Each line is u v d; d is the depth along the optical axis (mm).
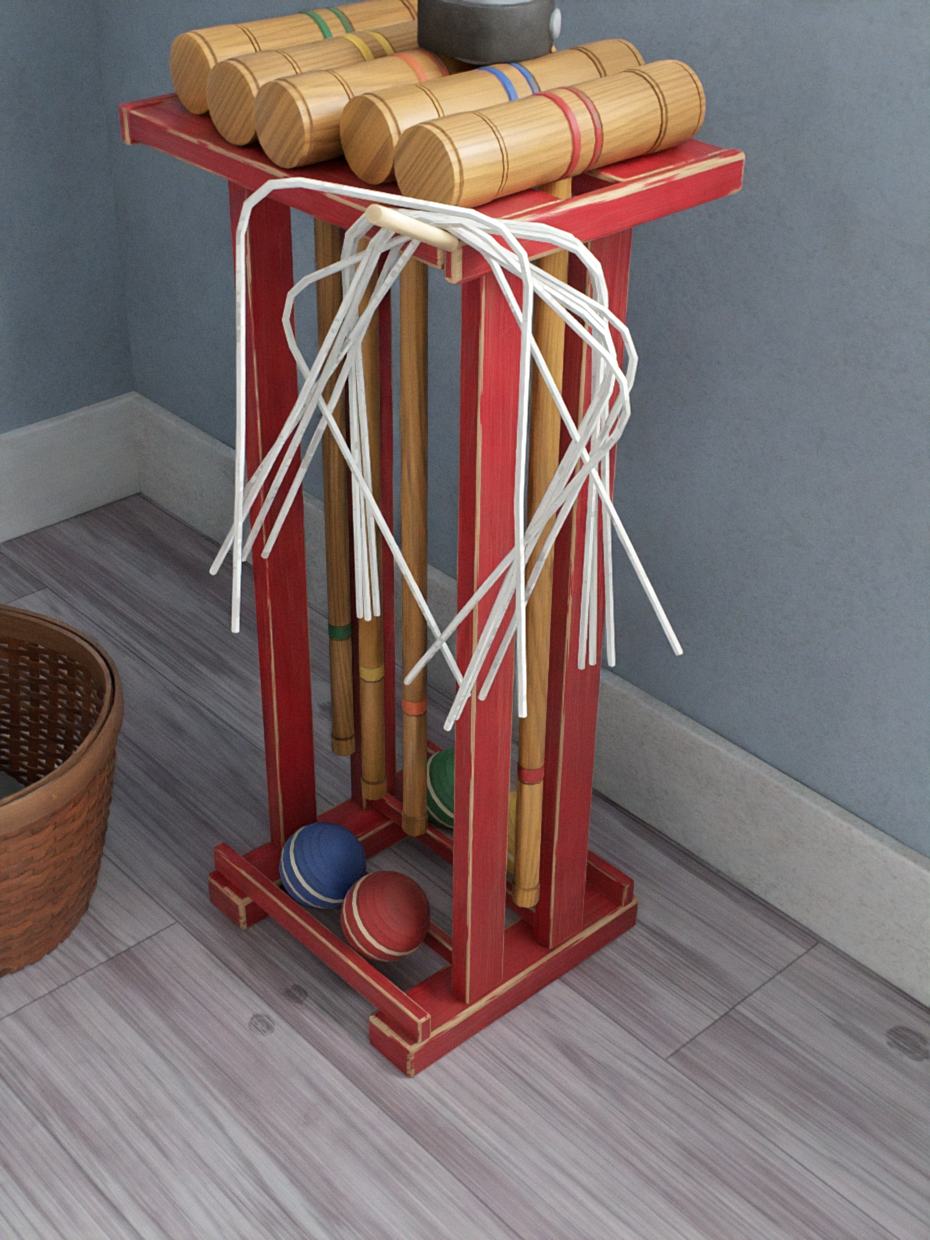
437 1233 1123
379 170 923
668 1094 1227
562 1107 1215
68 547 1877
